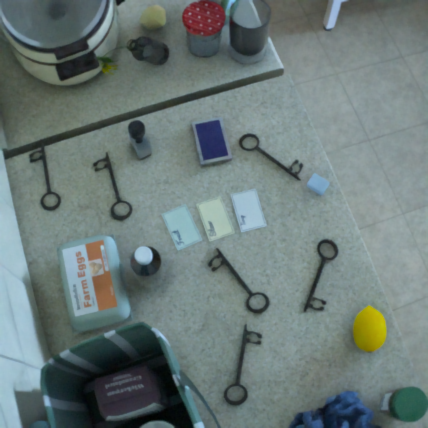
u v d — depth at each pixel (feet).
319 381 3.169
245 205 3.515
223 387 3.158
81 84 3.804
